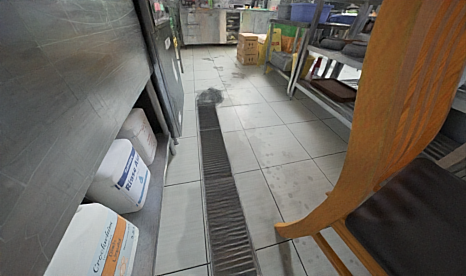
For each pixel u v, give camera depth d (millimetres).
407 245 244
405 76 186
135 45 467
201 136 1171
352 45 959
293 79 1571
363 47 920
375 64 196
